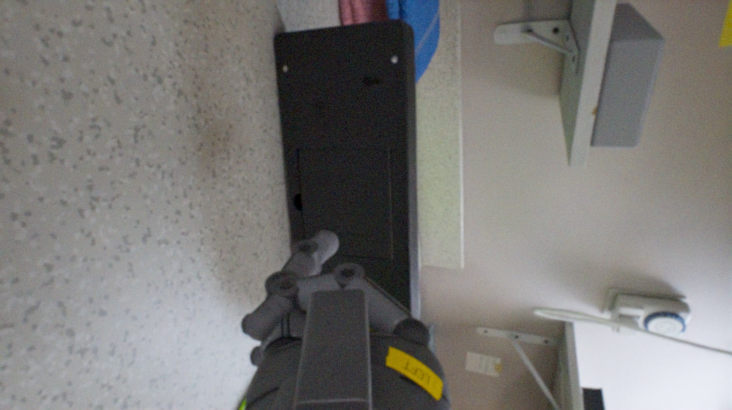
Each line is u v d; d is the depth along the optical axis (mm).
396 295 280
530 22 514
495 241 736
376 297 131
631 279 691
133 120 172
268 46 262
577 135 403
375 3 387
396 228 268
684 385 793
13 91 131
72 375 154
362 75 250
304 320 137
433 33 450
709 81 492
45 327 144
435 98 589
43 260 142
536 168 629
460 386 1040
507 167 643
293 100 271
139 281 180
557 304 776
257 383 109
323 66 258
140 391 184
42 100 139
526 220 689
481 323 875
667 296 682
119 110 166
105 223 163
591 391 752
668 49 487
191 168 206
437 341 961
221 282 233
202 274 218
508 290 795
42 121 139
